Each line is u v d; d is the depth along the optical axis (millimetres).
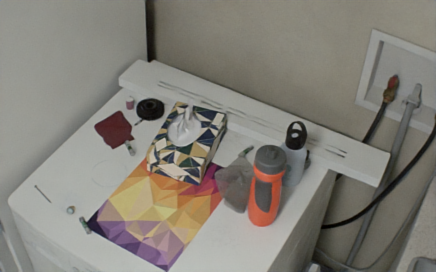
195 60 2024
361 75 1696
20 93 1404
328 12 1625
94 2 1539
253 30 1810
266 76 1901
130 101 1691
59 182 1506
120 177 1530
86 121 1742
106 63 1718
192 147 1517
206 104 1754
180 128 1529
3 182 1470
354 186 2001
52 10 1391
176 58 2066
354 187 2004
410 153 1780
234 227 1428
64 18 1448
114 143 1609
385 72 1753
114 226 1412
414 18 1488
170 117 1597
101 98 1770
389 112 1722
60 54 1495
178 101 1647
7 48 1294
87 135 1638
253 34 1820
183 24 1946
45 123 1552
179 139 1541
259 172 1291
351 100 1779
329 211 2150
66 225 1406
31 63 1399
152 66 1823
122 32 1729
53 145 1627
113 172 1541
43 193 1475
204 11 1863
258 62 1882
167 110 1727
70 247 1358
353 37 1633
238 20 1815
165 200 1480
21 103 1423
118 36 1718
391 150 1773
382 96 1764
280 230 1426
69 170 1538
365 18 1572
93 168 1548
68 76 1568
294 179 1508
